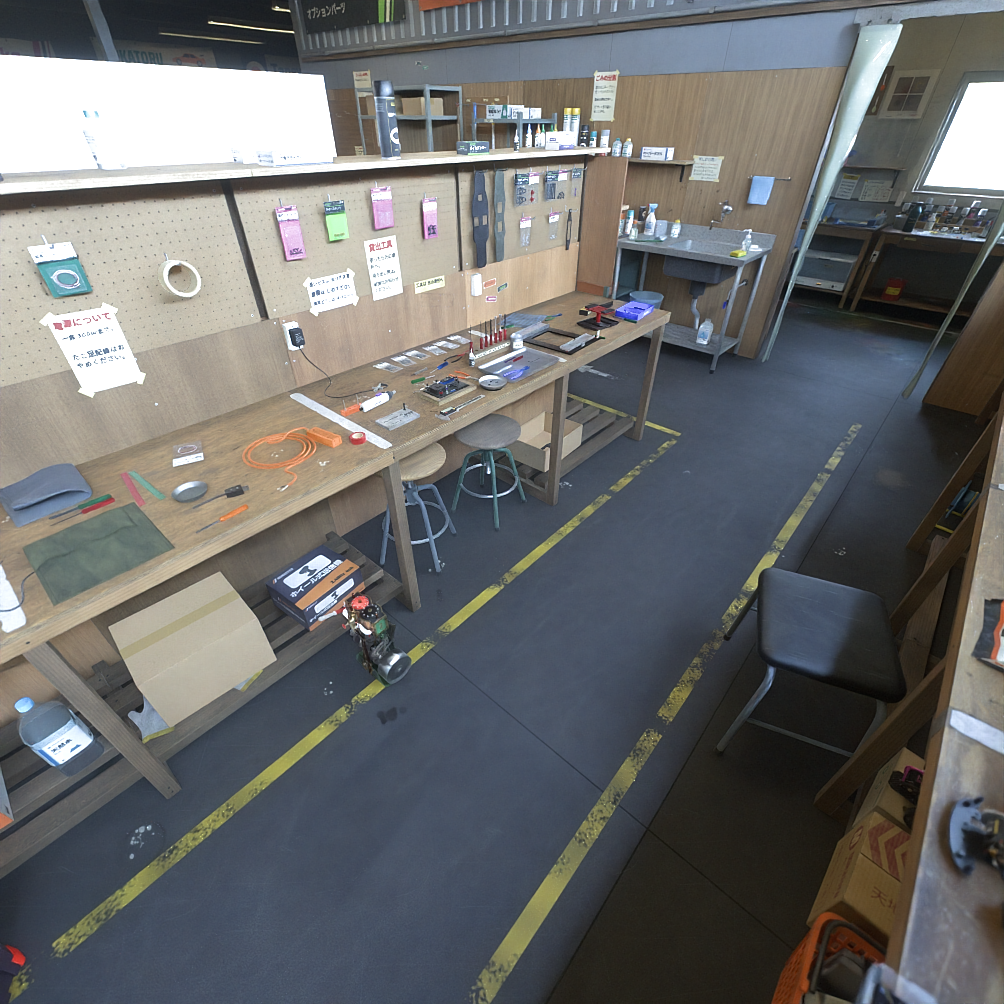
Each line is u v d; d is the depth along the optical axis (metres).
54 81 1.623
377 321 2.011
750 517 2.475
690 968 1.160
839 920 0.938
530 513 2.492
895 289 4.903
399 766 1.517
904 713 1.116
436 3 4.440
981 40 4.175
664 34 3.494
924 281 5.101
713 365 3.829
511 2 4.062
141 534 1.207
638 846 1.353
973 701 0.871
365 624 1.571
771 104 3.290
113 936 1.200
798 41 3.069
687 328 4.237
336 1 5.140
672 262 3.716
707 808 1.429
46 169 1.688
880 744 1.195
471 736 1.592
